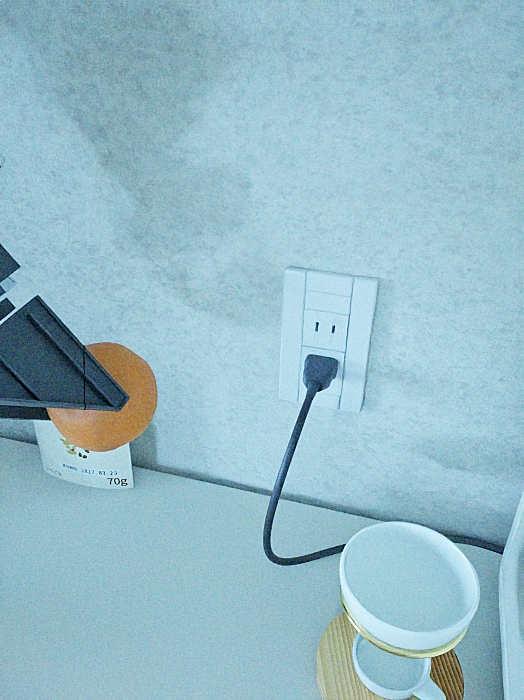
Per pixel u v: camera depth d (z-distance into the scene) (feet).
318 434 1.804
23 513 1.849
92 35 1.407
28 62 1.479
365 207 1.433
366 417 1.728
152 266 1.669
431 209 1.396
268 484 1.958
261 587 1.651
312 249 1.520
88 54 1.431
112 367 1.143
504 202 1.347
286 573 1.690
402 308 1.534
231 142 1.442
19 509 1.862
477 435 1.660
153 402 1.195
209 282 1.646
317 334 1.601
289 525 1.832
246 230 1.543
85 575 1.670
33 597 1.611
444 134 1.311
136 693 1.410
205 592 1.634
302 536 1.799
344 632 1.508
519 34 1.190
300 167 1.428
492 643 1.534
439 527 1.856
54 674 1.443
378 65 1.280
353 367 1.625
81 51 1.432
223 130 1.433
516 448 1.648
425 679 1.367
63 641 1.511
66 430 1.156
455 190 1.361
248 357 1.734
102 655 1.483
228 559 1.724
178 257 1.634
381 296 1.533
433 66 1.254
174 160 1.502
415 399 1.656
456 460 1.719
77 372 1.073
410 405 1.669
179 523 1.829
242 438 1.891
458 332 1.526
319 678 1.411
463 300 1.482
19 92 1.523
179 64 1.386
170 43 1.369
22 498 1.899
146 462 2.058
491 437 1.651
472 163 1.325
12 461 2.036
